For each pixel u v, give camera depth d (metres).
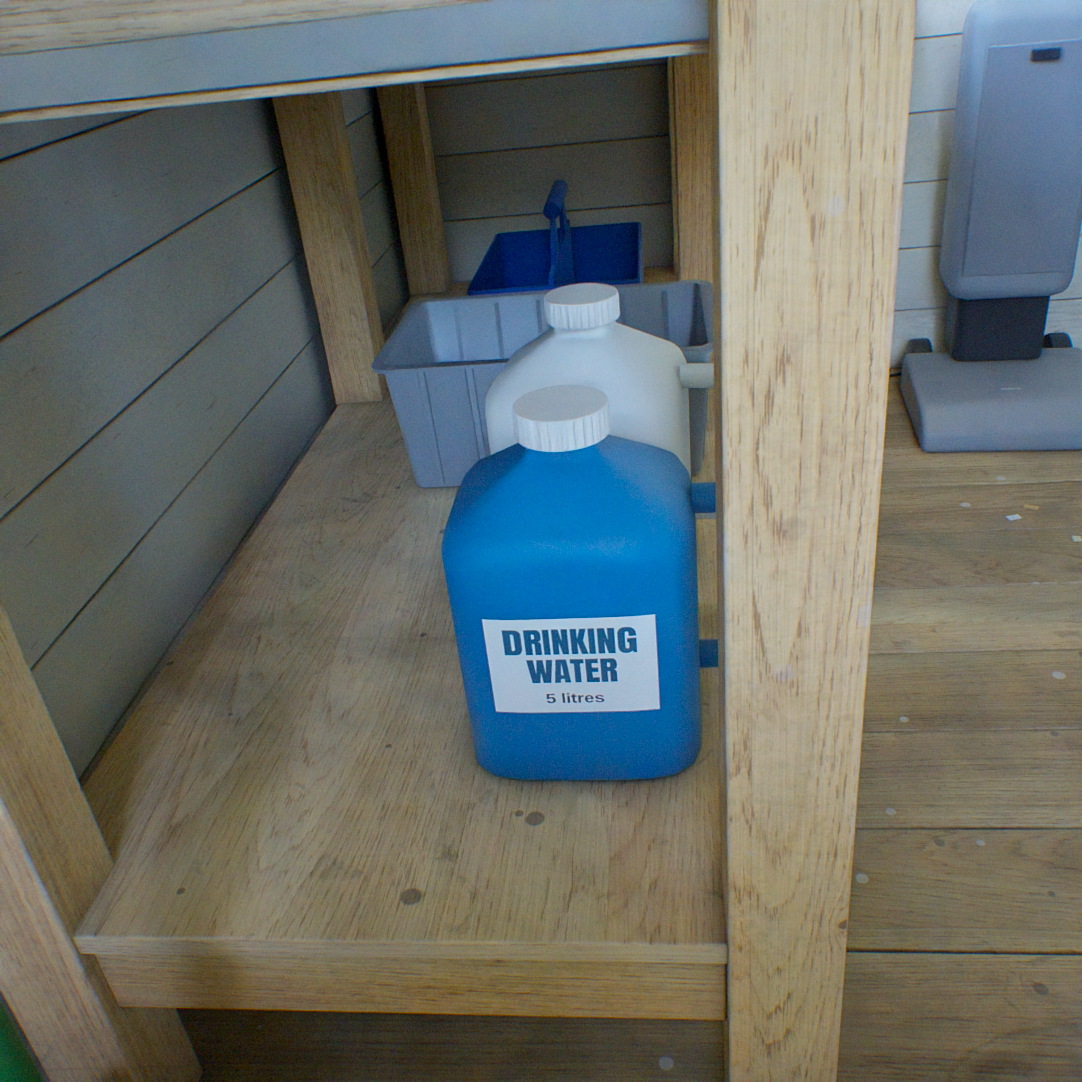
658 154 1.886
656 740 0.737
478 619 0.700
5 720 0.628
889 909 0.936
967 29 1.584
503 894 0.681
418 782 0.783
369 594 1.028
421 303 1.335
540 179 1.929
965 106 1.608
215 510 1.127
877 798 1.056
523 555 0.671
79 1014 0.722
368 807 0.765
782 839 0.574
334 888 0.700
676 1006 0.679
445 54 0.462
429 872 0.704
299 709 0.877
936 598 1.351
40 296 0.825
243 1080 0.854
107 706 0.899
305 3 0.462
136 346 0.972
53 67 0.481
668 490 0.701
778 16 0.370
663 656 0.702
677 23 0.447
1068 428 1.655
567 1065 0.837
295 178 1.341
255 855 0.735
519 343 1.350
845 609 0.494
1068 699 1.156
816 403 0.443
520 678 0.718
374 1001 0.707
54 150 0.853
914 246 1.925
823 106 0.384
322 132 1.309
